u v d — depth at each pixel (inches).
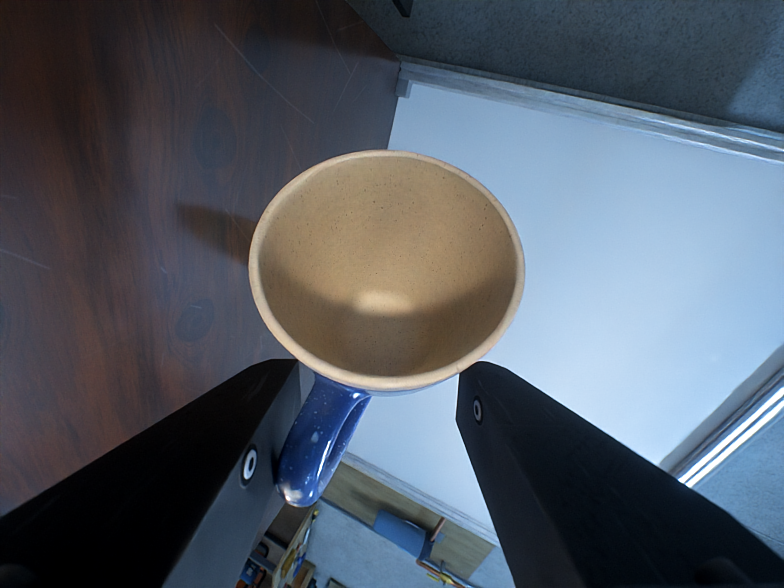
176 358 13.77
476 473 3.37
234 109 11.95
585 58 28.53
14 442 9.01
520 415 2.99
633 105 27.96
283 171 15.95
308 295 5.60
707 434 26.81
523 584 2.23
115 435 12.21
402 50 33.66
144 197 10.03
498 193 26.00
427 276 6.64
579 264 25.71
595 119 21.06
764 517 37.34
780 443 33.89
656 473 2.32
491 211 4.11
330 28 15.29
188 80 9.97
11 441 8.93
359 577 79.08
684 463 28.10
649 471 2.34
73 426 10.51
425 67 23.60
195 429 2.69
